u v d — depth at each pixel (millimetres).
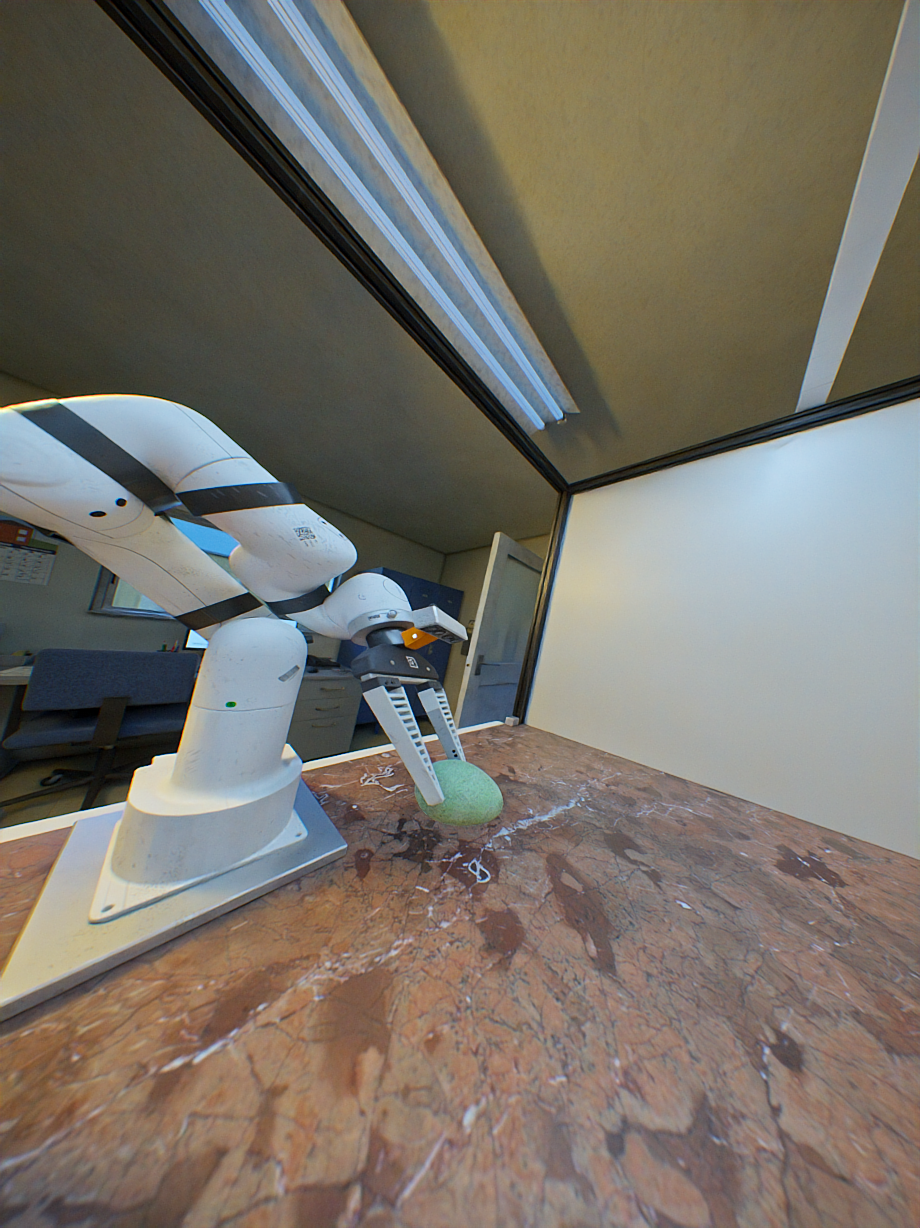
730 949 225
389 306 410
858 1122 144
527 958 201
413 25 429
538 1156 123
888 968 225
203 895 207
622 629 681
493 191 578
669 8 398
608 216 593
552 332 822
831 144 484
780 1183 124
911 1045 178
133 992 159
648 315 754
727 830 393
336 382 1081
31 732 1004
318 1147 119
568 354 877
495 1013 169
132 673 1094
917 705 399
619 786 488
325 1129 123
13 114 555
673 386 938
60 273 823
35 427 166
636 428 1126
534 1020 168
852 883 317
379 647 259
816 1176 126
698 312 735
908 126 245
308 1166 115
